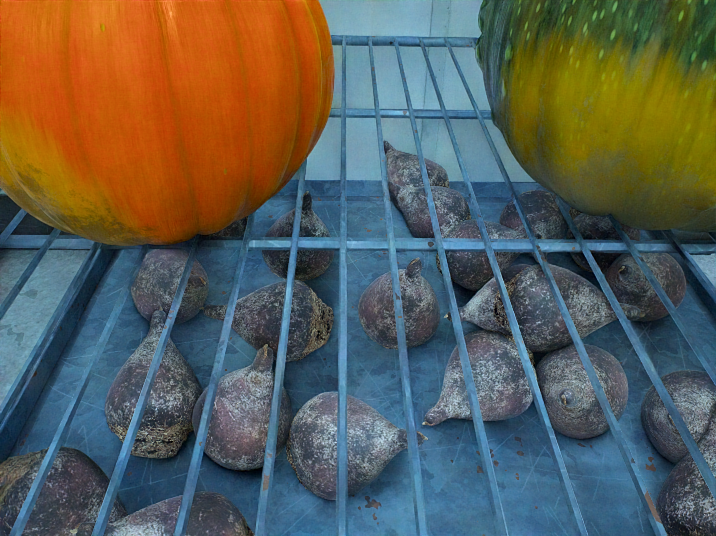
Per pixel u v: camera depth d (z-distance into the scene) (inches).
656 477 19.09
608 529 17.66
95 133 11.04
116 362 22.57
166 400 17.95
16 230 37.68
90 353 22.91
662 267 23.32
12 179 12.27
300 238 15.67
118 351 23.02
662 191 13.06
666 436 18.09
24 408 20.01
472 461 19.44
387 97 33.36
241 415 17.02
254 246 15.57
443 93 33.28
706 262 39.06
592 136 12.97
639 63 11.90
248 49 11.79
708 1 11.03
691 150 12.16
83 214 12.32
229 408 17.13
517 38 13.64
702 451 16.71
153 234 13.06
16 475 15.57
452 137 20.27
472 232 24.91
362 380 22.10
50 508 15.15
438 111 22.49
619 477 19.06
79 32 10.44
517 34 13.62
